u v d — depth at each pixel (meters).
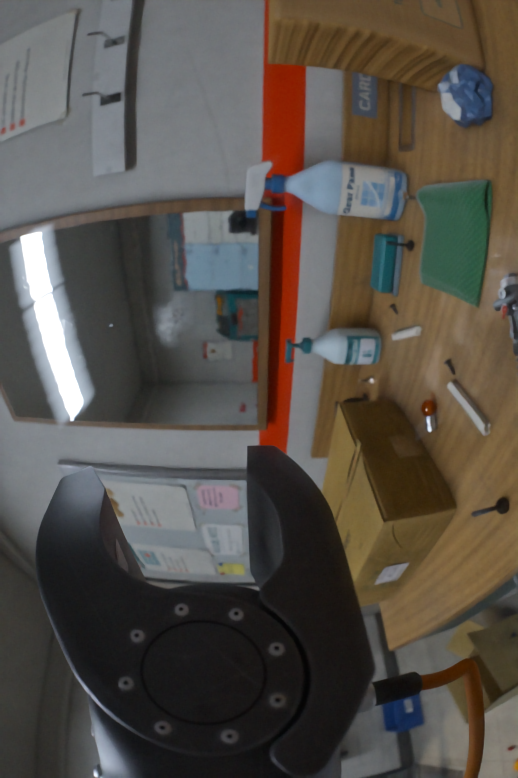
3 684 0.834
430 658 1.284
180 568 1.285
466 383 0.341
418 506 0.343
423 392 0.450
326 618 0.058
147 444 0.883
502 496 0.256
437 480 0.378
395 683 0.053
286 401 0.815
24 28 0.257
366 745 1.039
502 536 0.243
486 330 0.300
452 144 0.299
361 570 0.388
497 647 0.648
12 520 1.193
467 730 0.615
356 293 0.649
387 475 0.393
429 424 0.406
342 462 0.508
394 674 1.576
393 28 0.170
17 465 0.950
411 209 0.446
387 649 1.790
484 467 0.295
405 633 0.392
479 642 0.699
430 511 0.334
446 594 0.316
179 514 1.025
